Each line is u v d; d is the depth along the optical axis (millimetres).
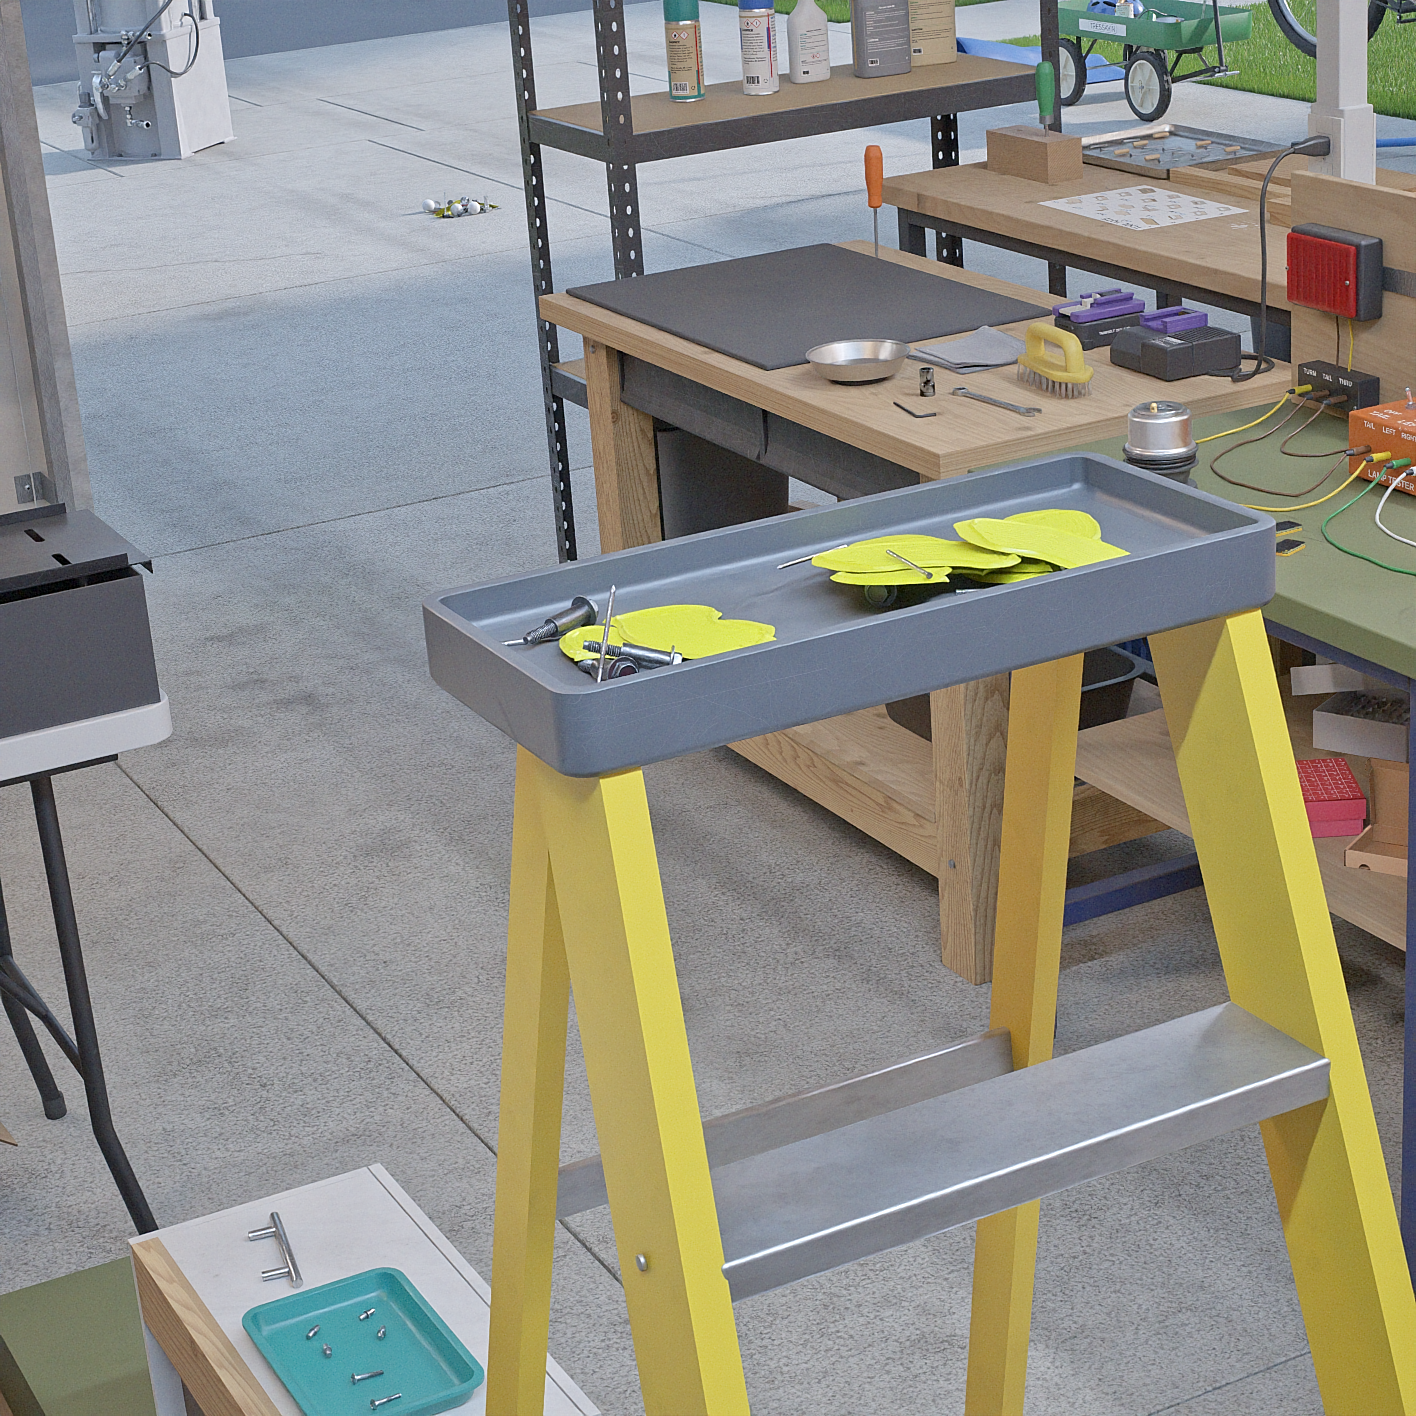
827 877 4481
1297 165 4802
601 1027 1289
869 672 1285
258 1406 2422
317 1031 4105
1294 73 11294
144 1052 4080
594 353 4778
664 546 1406
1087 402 3937
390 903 4504
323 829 4805
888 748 4325
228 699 5435
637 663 1279
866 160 4837
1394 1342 1418
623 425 4792
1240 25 10511
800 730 4420
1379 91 10790
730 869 4536
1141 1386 3152
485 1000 4161
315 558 6237
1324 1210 1438
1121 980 4079
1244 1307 3282
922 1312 3321
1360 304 3630
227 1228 2701
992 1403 1793
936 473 3766
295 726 5273
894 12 5236
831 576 1347
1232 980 1457
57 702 3184
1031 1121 1363
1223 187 4708
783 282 4728
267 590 6048
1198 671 1410
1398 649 2981
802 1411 3154
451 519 6440
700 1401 1265
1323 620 3084
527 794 1392
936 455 3756
